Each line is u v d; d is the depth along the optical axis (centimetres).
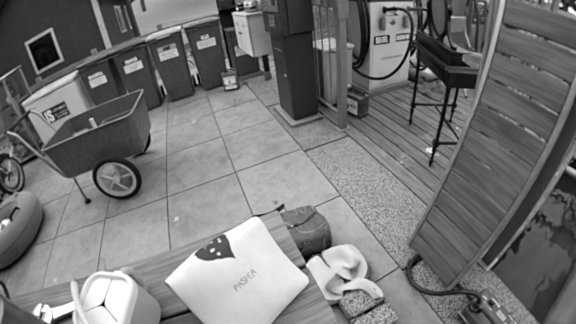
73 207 174.0
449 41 115.1
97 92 265.8
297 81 206.4
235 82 310.5
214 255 25.4
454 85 123.3
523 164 61.3
